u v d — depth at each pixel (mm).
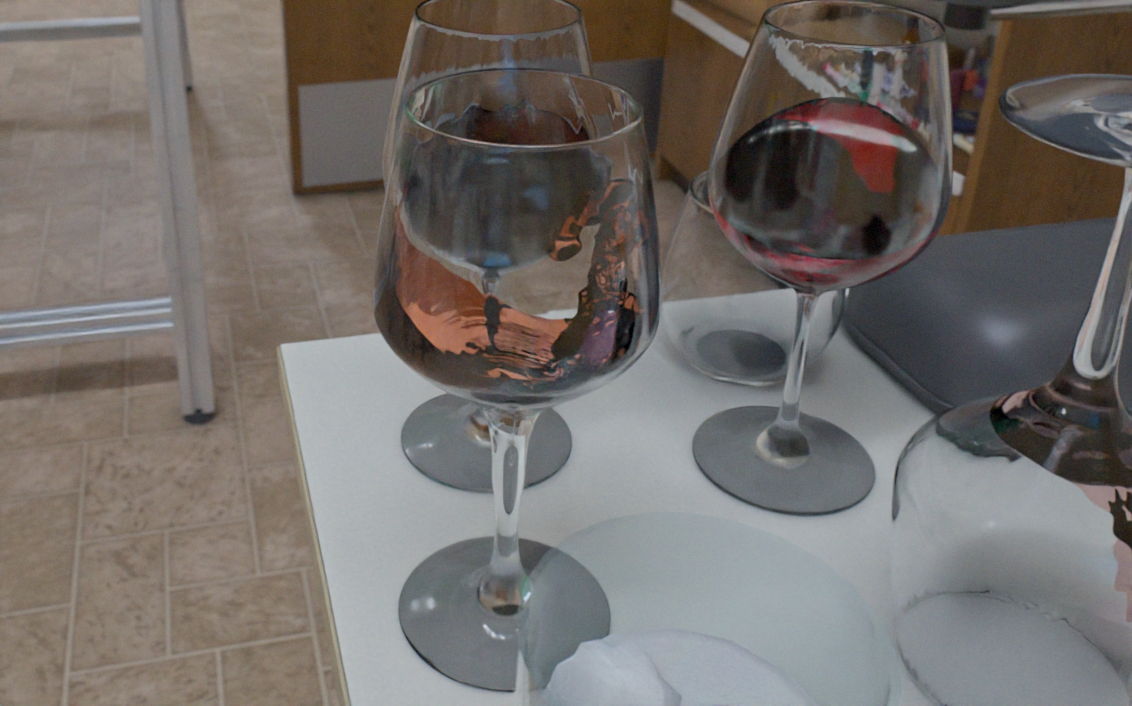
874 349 587
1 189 2408
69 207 2328
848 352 604
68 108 2847
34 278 2060
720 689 338
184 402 1646
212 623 1325
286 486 1541
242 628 1318
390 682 409
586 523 483
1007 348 528
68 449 1614
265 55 3238
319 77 2270
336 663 421
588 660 321
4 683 1250
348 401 562
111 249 2162
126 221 2270
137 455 1601
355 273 2077
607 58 2408
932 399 547
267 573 1396
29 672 1263
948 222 1522
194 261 1555
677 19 2279
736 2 2162
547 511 490
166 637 1306
